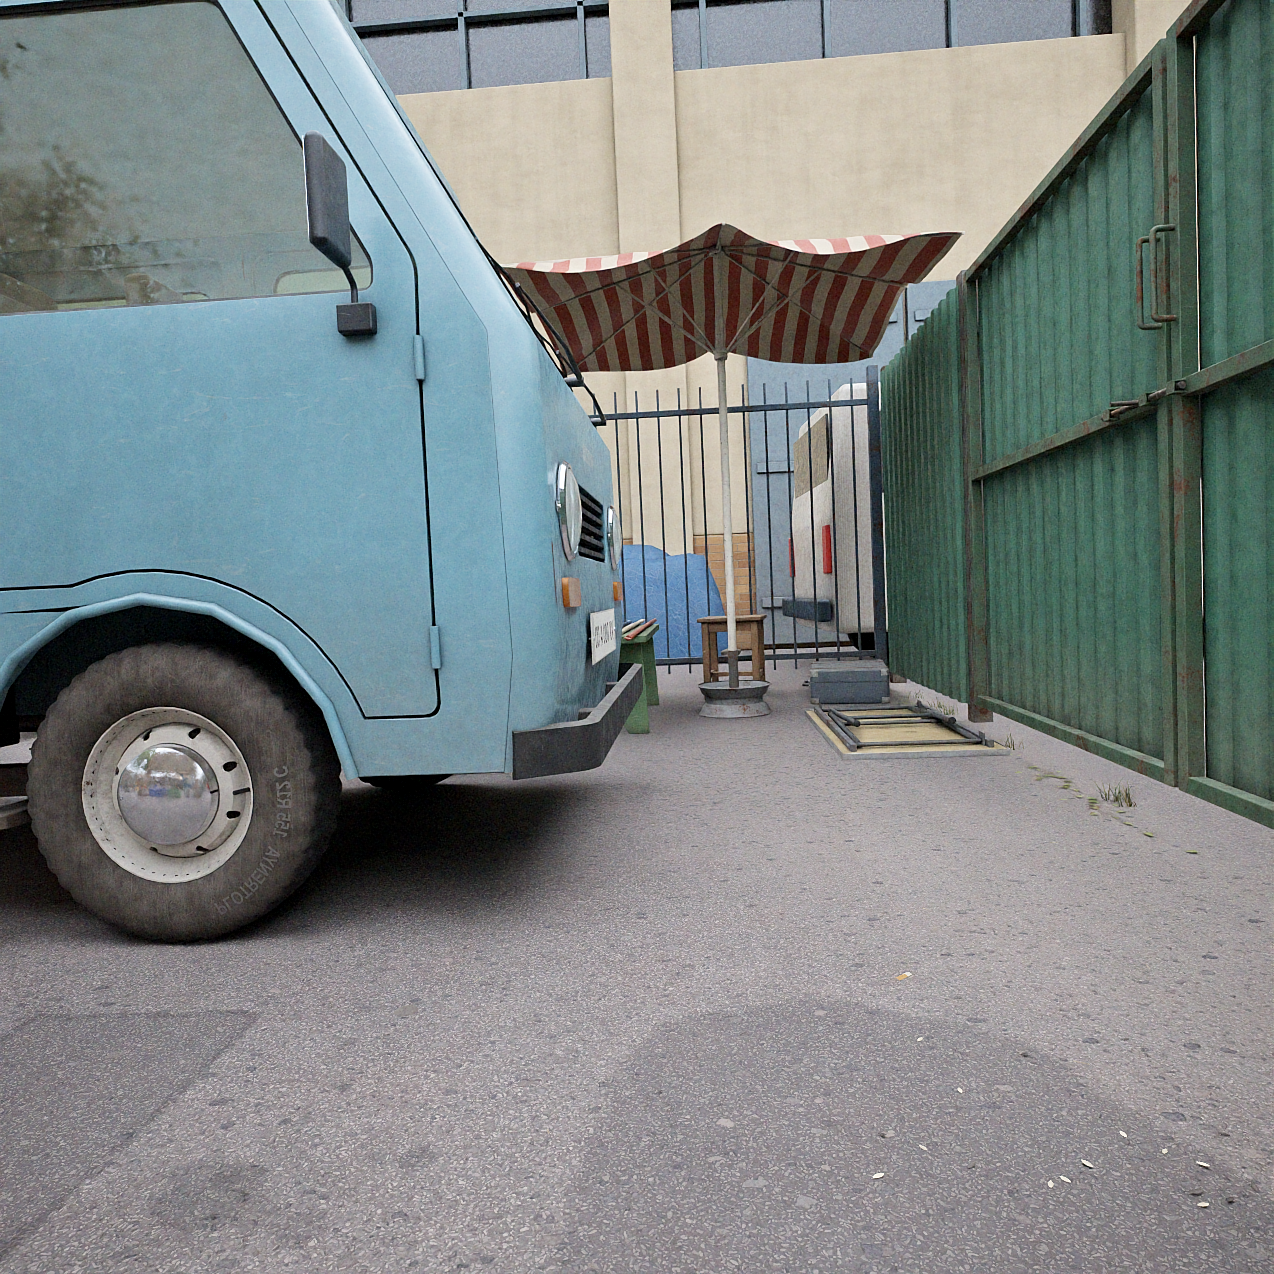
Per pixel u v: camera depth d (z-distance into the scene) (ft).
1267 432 5.903
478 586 4.900
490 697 4.942
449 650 4.929
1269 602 5.955
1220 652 6.453
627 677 7.755
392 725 4.998
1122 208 7.661
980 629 11.715
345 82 4.940
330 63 4.946
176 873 5.277
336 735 4.979
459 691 4.949
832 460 17.019
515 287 6.003
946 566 12.768
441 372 4.856
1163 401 6.804
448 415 4.865
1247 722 6.154
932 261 11.522
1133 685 7.841
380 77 6.704
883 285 13.598
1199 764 6.676
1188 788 6.676
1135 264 7.430
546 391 5.257
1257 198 5.876
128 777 5.125
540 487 4.978
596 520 7.622
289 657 4.956
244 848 5.151
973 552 11.674
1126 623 7.848
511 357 4.859
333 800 5.371
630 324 15.377
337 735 4.980
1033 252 9.681
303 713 5.241
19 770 5.818
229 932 5.236
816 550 19.413
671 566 23.903
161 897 5.192
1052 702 9.590
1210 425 6.448
